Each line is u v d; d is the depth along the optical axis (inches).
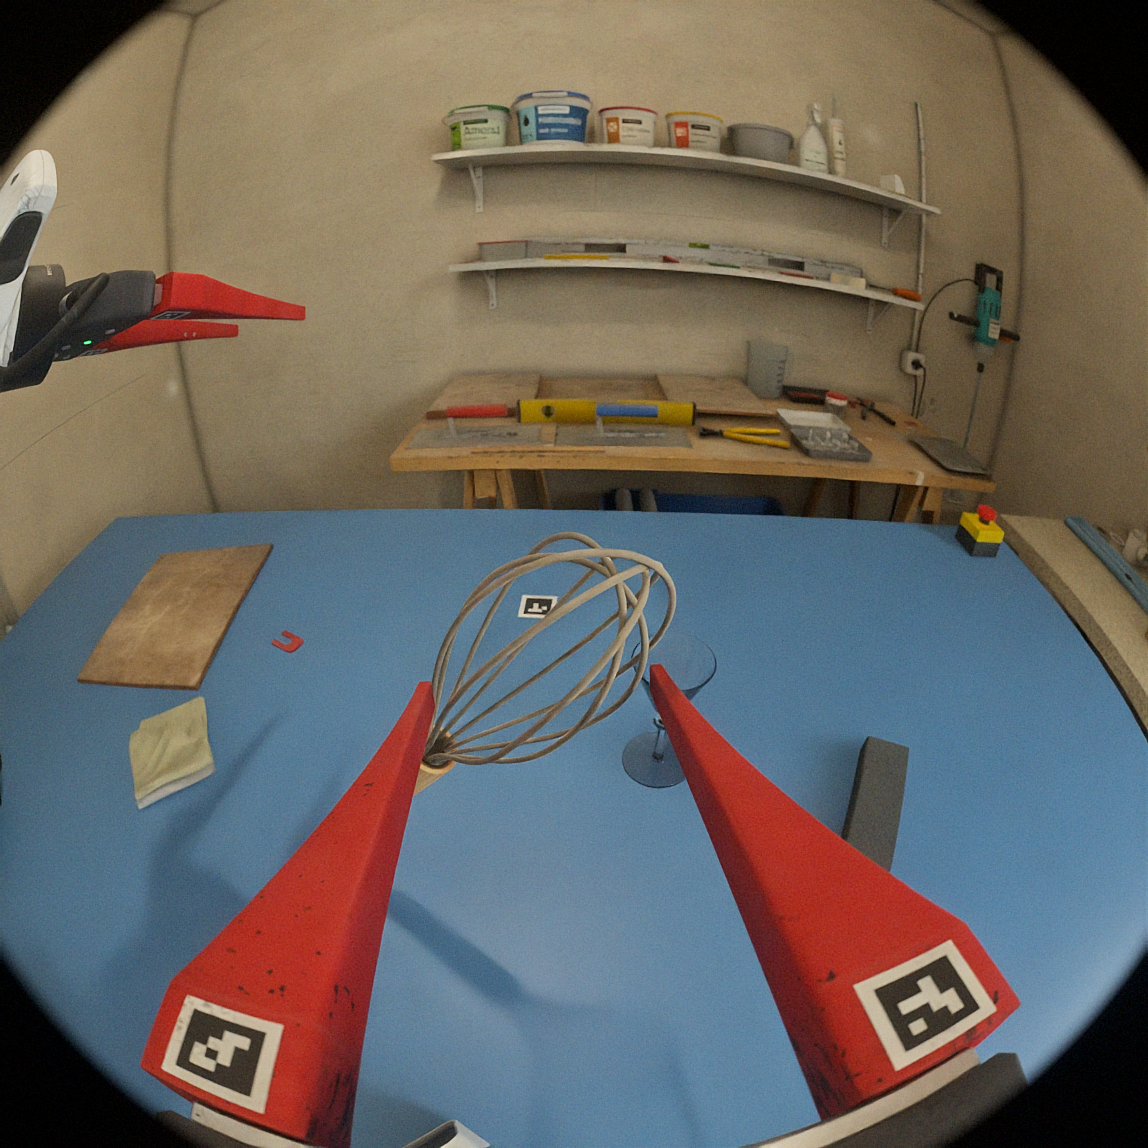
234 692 21.66
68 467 39.88
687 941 13.43
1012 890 12.10
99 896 11.34
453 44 38.35
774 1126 7.34
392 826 4.10
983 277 46.63
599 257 48.50
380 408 64.02
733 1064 9.62
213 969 2.03
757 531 33.51
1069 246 35.13
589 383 58.35
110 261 38.78
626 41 38.35
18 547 32.41
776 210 49.37
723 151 45.95
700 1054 10.08
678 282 55.16
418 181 48.68
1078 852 12.07
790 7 32.08
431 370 61.45
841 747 19.38
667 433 45.91
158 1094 5.02
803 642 24.77
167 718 19.54
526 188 49.57
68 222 28.40
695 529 33.67
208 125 39.85
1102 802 13.51
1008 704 19.93
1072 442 44.79
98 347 8.32
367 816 3.87
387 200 49.76
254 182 46.35
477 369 61.42
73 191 26.59
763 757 19.35
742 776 4.19
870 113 39.86
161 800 16.08
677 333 58.48
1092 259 31.58
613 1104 8.83
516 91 42.63
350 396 63.07
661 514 35.25
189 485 64.92
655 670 6.46
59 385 36.08
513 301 56.95
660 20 36.14
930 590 27.97
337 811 3.90
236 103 38.82
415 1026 10.80
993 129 35.55
